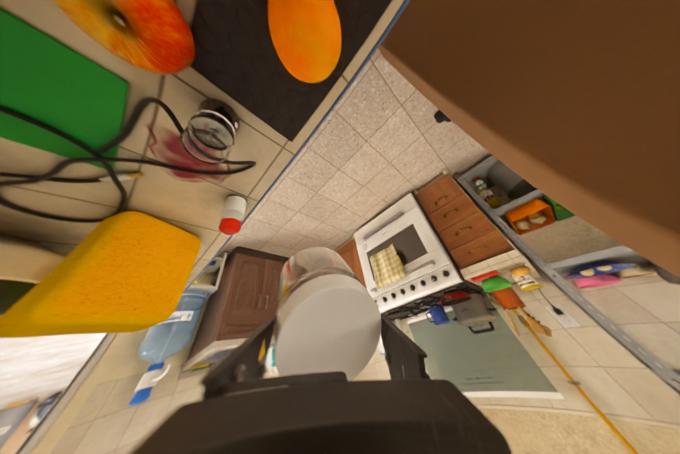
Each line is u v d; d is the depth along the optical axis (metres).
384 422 0.058
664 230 0.239
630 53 0.308
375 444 0.057
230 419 0.061
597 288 1.352
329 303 0.133
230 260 2.023
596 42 0.337
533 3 0.430
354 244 2.164
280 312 0.140
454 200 1.529
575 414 1.286
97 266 0.332
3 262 0.353
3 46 0.243
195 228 0.468
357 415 0.059
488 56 0.453
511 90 0.389
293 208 1.767
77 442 1.404
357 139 1.356
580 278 1.304
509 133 0.361
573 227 1.491
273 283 2.029
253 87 0.276
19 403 4.201
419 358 0.093
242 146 0.337
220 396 0.071
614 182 0.266
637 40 0.310
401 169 1.639
